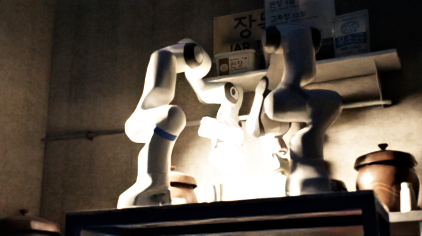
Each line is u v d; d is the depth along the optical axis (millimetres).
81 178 3266
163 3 3390
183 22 3303
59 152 3371
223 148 2610
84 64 3480
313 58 2048
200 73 2506
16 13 3335
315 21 2997
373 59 2640
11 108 3198
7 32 3245
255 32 3113
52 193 3310
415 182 2309
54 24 3655
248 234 2418
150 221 1871
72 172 3300
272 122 2401
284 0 3097
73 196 3253
